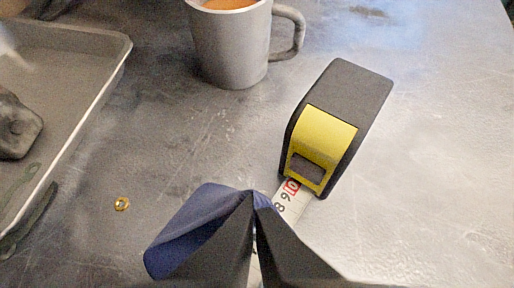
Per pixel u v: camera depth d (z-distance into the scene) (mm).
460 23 345
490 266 195
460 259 198
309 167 187
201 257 76
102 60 313
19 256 203
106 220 216
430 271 194
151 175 237
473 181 230
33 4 380
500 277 191
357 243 205
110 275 195
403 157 243
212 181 234
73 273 196
